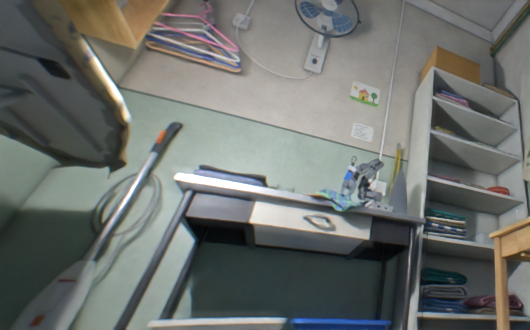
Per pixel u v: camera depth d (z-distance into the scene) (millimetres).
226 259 1537
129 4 1407
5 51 752
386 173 2137
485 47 3259
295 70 2114
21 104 916
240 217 1214
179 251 1472
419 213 1801
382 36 2623
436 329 1865
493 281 2182
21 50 748
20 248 1291
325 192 1388
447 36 3033
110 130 1024
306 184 1854
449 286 1739
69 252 1334
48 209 1357
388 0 2834
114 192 1456
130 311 995
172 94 1712
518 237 1602
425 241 1789
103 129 1020
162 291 1398
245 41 2026
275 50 2101
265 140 1841
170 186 1550
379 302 1729
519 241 1588
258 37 2080
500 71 3069
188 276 1452
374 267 1852
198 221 1354
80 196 1408
